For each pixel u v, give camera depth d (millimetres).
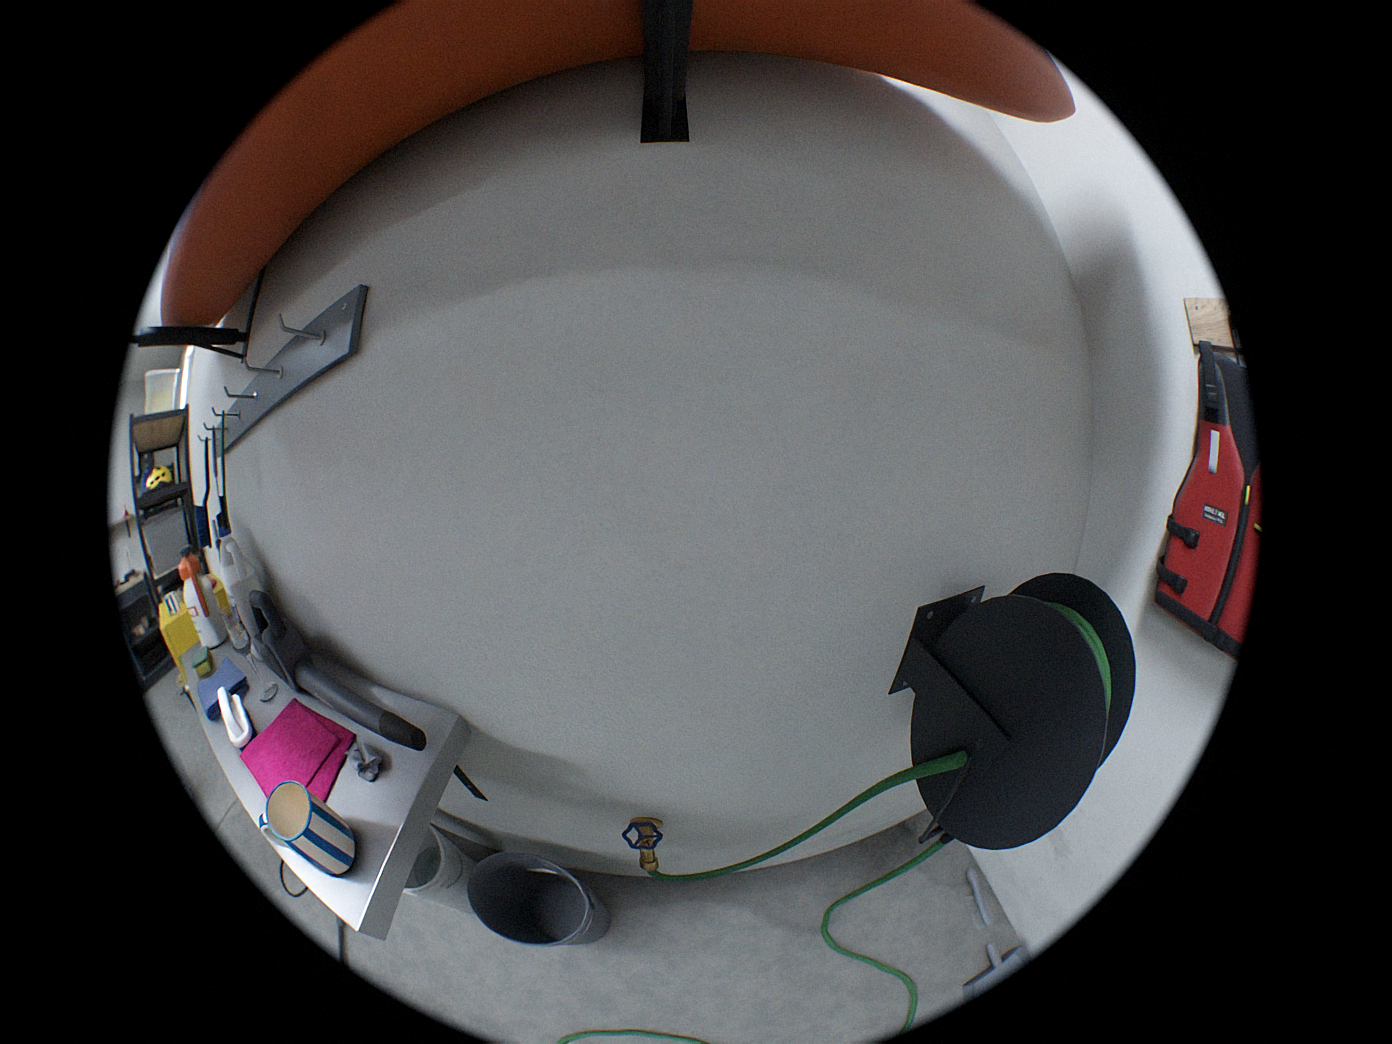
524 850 499
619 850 463
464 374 252
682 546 294
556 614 304
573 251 233
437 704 335
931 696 266
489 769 372
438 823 501
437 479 270
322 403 235
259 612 191
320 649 318
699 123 194
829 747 376
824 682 340
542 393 261
